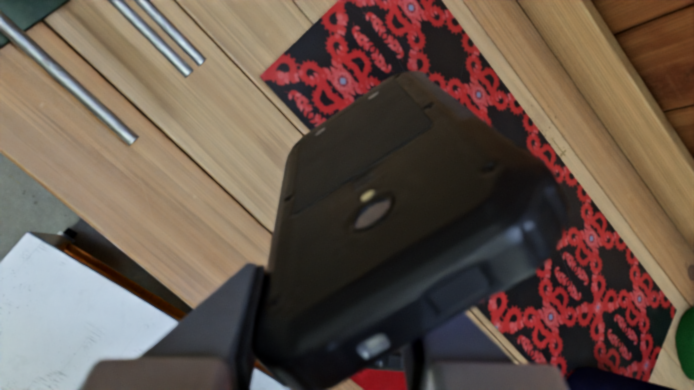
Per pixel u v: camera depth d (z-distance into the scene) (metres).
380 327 0.078
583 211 0.648
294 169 0.161
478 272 0.075
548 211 0.076
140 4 0.260
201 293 0.408
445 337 0.088
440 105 0.128
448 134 0.108
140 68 0.400
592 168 0.668
